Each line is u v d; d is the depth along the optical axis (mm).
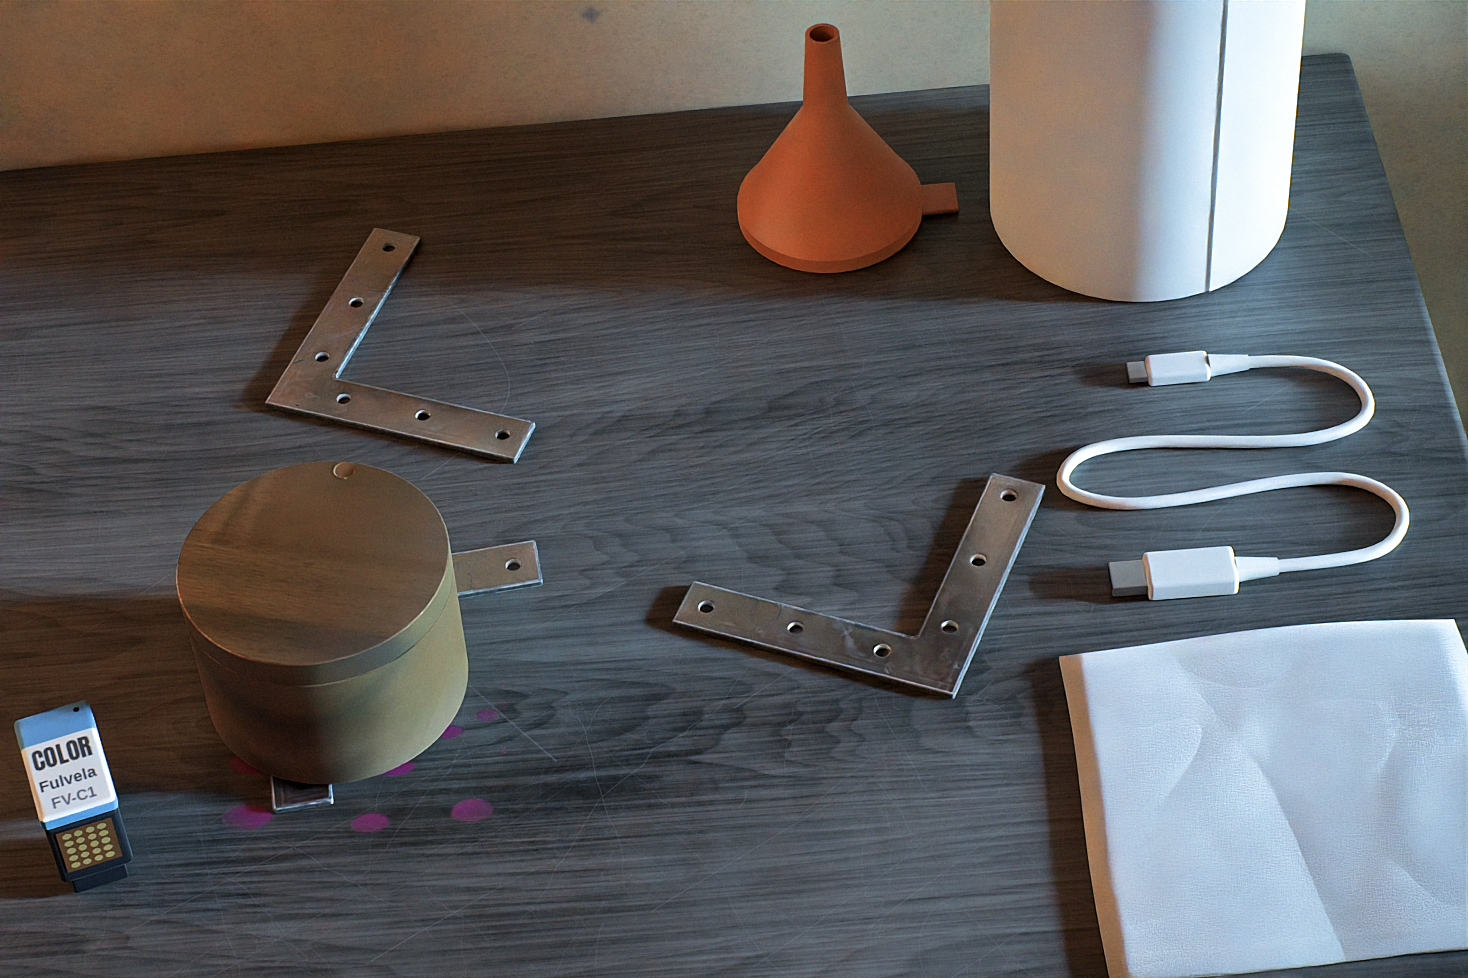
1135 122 1135
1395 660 1064
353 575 1053
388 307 1235
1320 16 1276
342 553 1060
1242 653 1073
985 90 1288
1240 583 1098
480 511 1156
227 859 1059
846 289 1217
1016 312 1199
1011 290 1207
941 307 1205
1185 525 1118
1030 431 1156
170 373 1222
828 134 1206
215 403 1208
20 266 1272
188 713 1104
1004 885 1021
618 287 1230
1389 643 1070
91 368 1228
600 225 1255
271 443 1190
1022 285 1209
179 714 1104
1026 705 1070
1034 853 1029
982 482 1142
